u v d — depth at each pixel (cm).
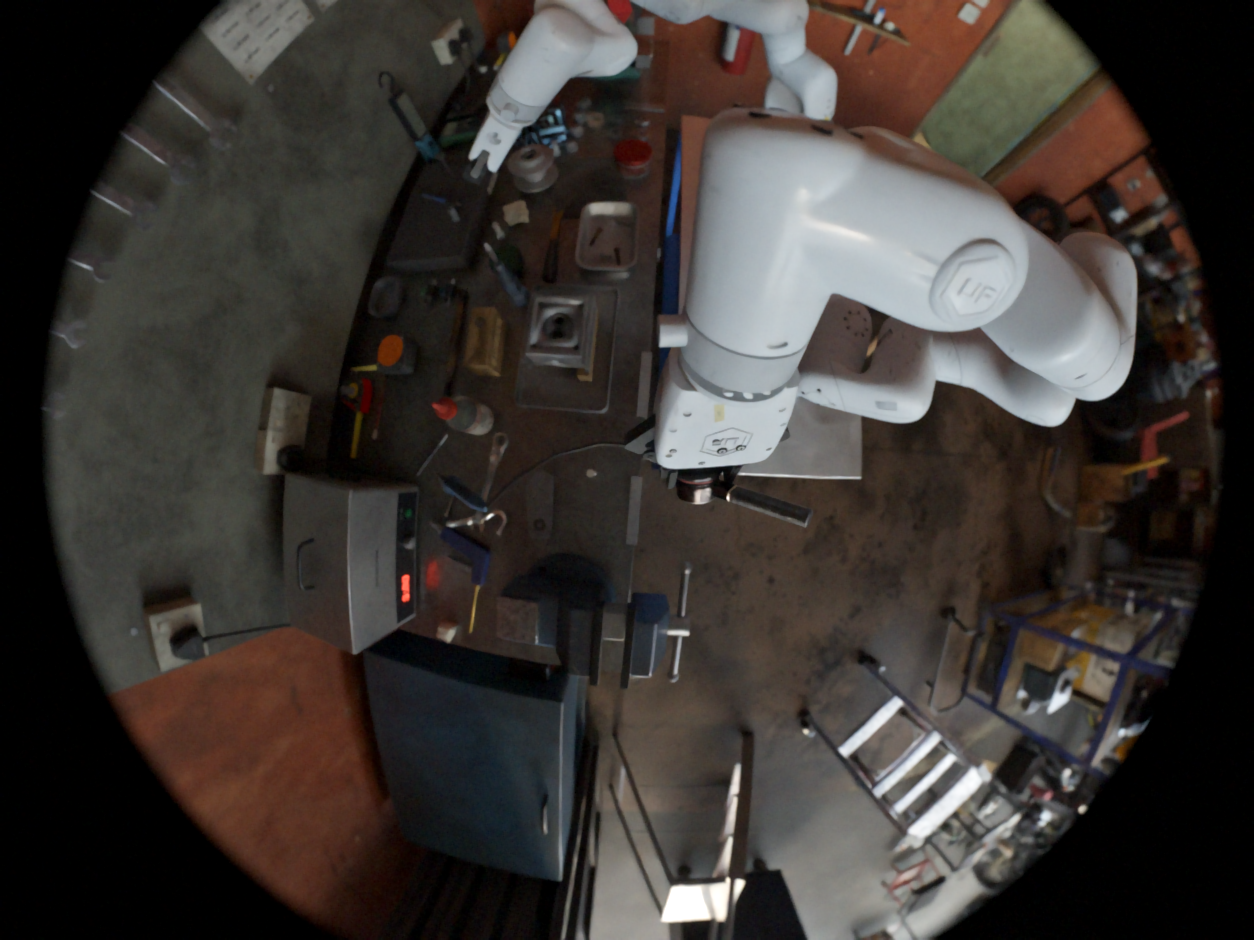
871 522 146.1
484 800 51.7
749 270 12.9
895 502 147.1
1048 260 11.5
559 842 50.1
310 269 46.1
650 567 144.3
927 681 133.3
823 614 140.9
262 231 33.5
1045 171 104.0
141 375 18.4
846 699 134.4
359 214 54.7
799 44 38.5
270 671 37.7
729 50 107.8
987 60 92.1
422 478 59.7
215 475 31.2
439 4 46.9
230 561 32.5
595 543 58.5
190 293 24.0
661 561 144.7
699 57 122.5
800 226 10.6
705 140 10.9
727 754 131.5
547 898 64.4
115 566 13.2
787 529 146.1
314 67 28.5
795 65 42.7
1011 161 116.0
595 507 59.3
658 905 58.1
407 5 38.5
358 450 60.3
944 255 9.2
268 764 28.5
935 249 9.2
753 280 13.1
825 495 147.9
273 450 40.6
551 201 66.8
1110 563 127.6
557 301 52.6
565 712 61.2
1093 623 86.6
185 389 25.6
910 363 35.3
